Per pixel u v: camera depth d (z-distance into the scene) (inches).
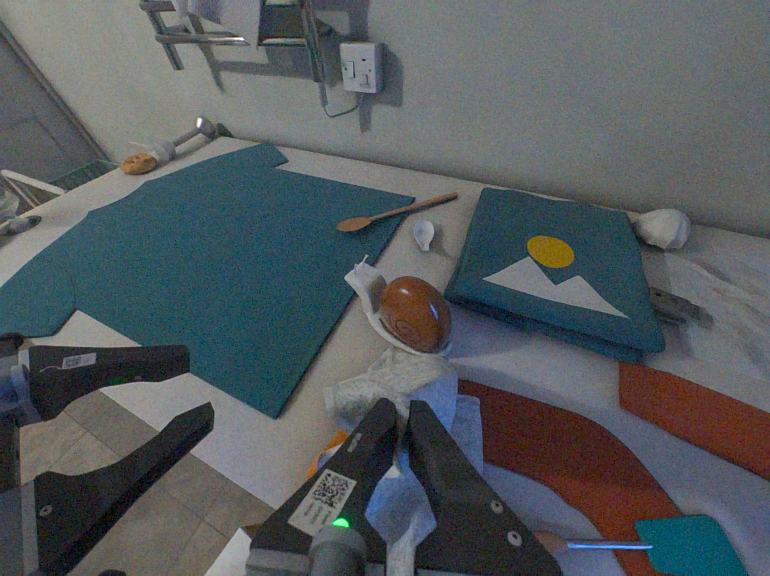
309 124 30.88
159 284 18.81
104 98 42.44
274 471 11.67
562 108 20.78
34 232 23.59
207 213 24.32
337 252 20.43
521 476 11.30
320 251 20.56
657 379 13.57
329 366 14.74
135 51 33.42
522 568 2.95
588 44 17.84
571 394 13.41
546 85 20.21
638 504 10.42
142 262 20.34
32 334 16.28
